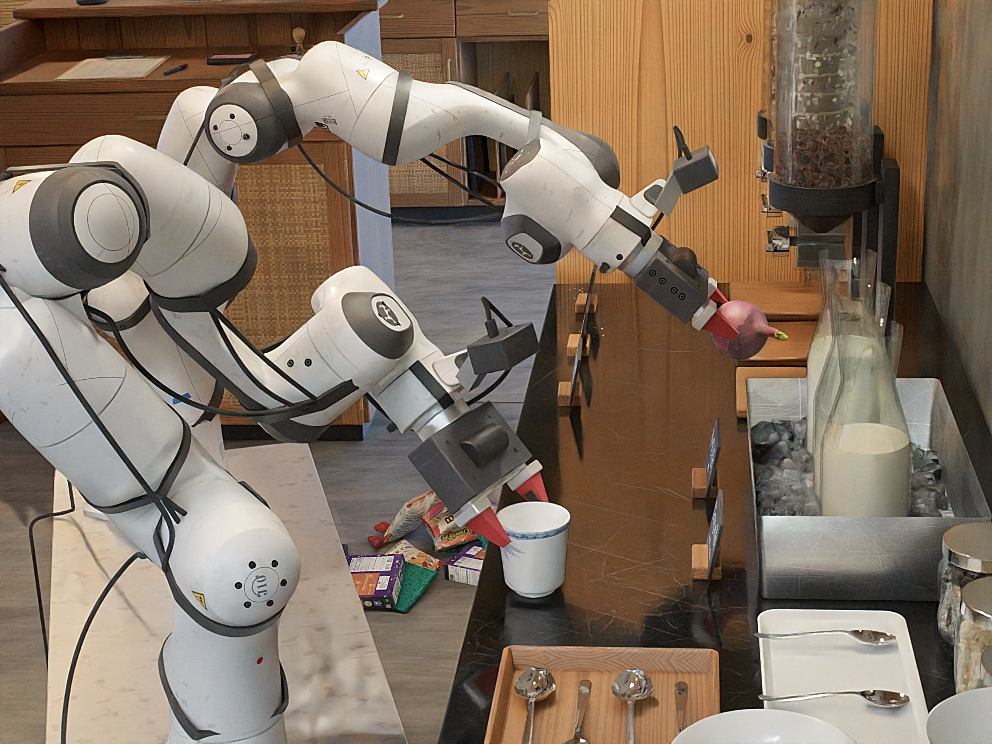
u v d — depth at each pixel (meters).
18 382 1.489
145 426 1.551
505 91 6.874
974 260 2.452
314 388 1.798
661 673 1.711
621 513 2.088
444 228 6.698
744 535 2.018
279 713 1.715
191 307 1.666
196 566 1.564
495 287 5.945
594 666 1.720
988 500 2.084
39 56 4.740
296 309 4.492
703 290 2.104
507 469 1.891
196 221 1.614
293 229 4.422
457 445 1.861
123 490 1.560
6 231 1.481
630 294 2.912
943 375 2.492
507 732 1.619
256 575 1.556
